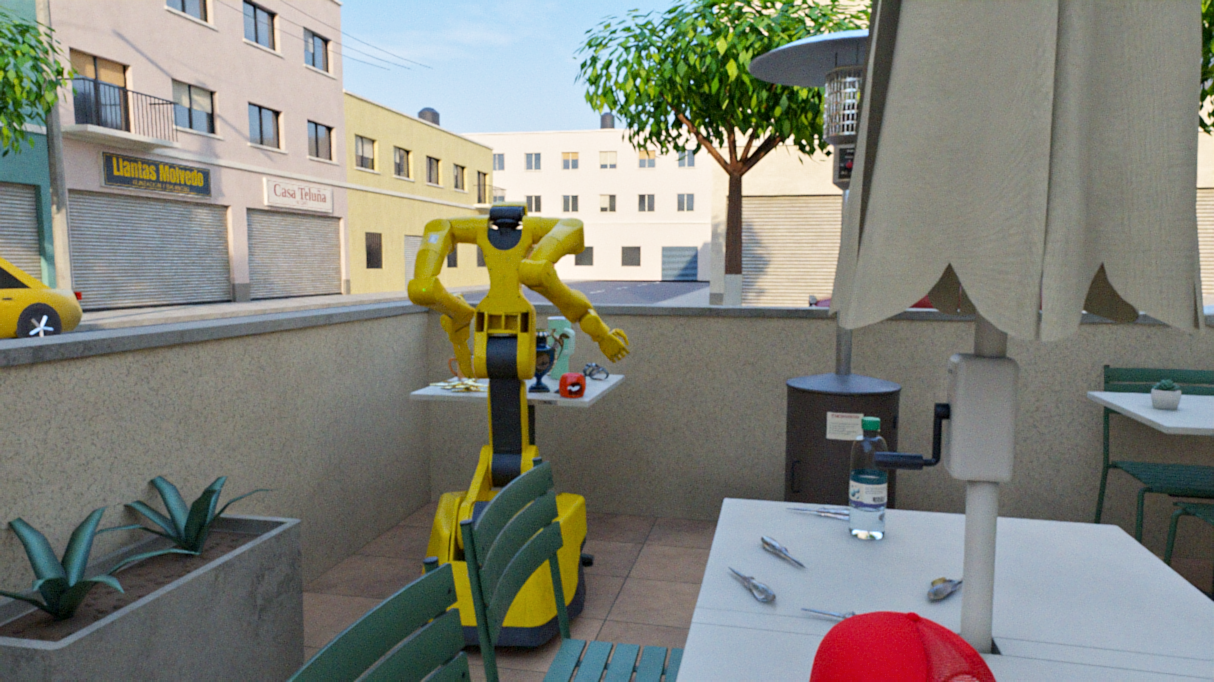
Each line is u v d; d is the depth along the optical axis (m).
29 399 2.033
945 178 0.947
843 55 3.289
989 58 0.913
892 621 0.860
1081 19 0.860
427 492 4.276
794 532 1.548
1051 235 0.857
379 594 3.118
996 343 1.047
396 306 3.845
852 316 0.986
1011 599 1.253
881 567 1.376
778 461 3.915
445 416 4.253
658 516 4.068
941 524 1.604
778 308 3.826
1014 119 0.871
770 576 1.331
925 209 0.953
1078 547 1.486
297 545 2.516
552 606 2.657
